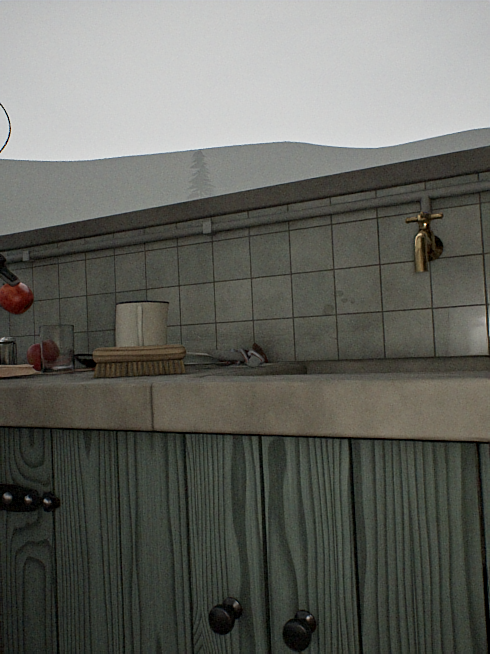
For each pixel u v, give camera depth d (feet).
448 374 1.830
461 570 1.758
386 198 3.581
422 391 1.682
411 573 1.826
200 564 2.181
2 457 2.678
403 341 3.587
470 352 3.407
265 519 2.064
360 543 1.902
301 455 2.003
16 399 2.442
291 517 2.016
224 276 4.178
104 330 4.680
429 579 1.800
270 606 2.047
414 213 3.570
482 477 1.736
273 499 2.049
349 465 1.929
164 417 2.095
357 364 3.487
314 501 1.979
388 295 3.634
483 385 1.607
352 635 1.910
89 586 2.428
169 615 2.242
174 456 2.244
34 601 2.569
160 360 2.813
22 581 2.605
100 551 2.404
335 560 1.941
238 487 2.113
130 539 2.334
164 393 2.097
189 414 2.046
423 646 1.805
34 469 2.583
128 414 2.170
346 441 1.931
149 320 3.329
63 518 2.501
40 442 2.569
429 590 1.800
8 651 2.638
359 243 3.725
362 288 3.711
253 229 4.077
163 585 2.257
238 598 2.105
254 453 2.085
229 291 4.157
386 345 3.634
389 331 3.627
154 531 2.281
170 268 4.395
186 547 2.213
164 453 2.266
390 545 1.857
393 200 3.562
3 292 3.469
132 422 2.161
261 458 2.100
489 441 1.606
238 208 4.099
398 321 3.603
